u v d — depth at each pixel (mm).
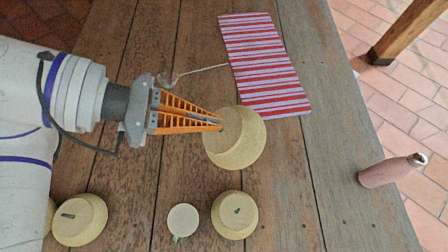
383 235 630
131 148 718
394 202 674
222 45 956
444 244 1356
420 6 1595
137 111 315
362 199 674
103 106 294
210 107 805
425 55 2123
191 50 933
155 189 661
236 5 1092
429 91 1917
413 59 2092
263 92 843
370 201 672
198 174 687
